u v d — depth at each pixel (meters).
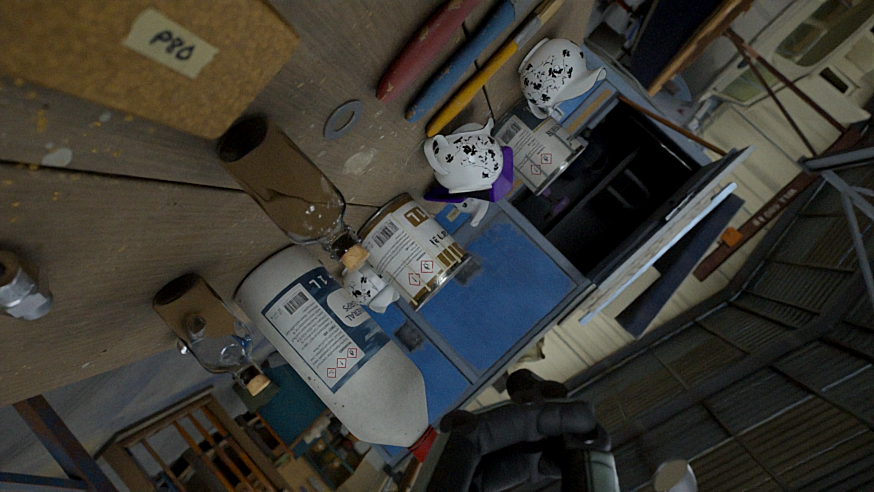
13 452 2.278
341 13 0.252
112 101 0.154
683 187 2.434
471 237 2.761
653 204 3.085
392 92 0.339
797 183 5.866
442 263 0.602
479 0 0.328
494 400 13.580
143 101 0.163
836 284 9.083
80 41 0.131
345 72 0.300
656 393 10.281
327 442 8.000
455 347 2.780
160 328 0.386
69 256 0.238
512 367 3.031
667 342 12.365
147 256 0.291
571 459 0.190
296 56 0.251
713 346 10.619
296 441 5.058
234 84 0.191
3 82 0.151
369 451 8.676
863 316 8.000
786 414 7.239
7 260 0.195
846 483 5.535
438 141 0.541
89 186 0.212
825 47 7.522
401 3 0.288
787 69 6.754
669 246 2.633
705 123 12.333
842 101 6.745
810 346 8.404
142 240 0.274
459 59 0.400
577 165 3.178
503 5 0.387
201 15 0.154
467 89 0.481
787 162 11.998
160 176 0.242
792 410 7.227
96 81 0.144
